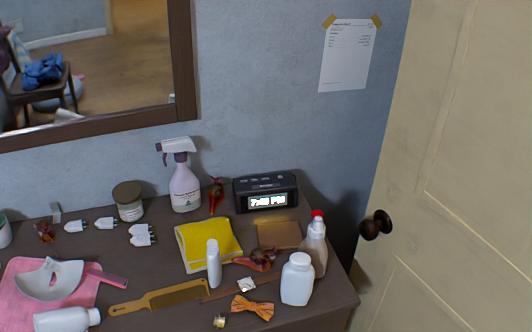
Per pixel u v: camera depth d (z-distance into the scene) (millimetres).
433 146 781
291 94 1124
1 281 897
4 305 844
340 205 1475
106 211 1120
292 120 1179
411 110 805
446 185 786
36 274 923
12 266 938
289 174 1173
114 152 1058
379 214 983
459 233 791
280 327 888
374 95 1215
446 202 799
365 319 1204
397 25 1087
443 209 807
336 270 1001
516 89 588
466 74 665
